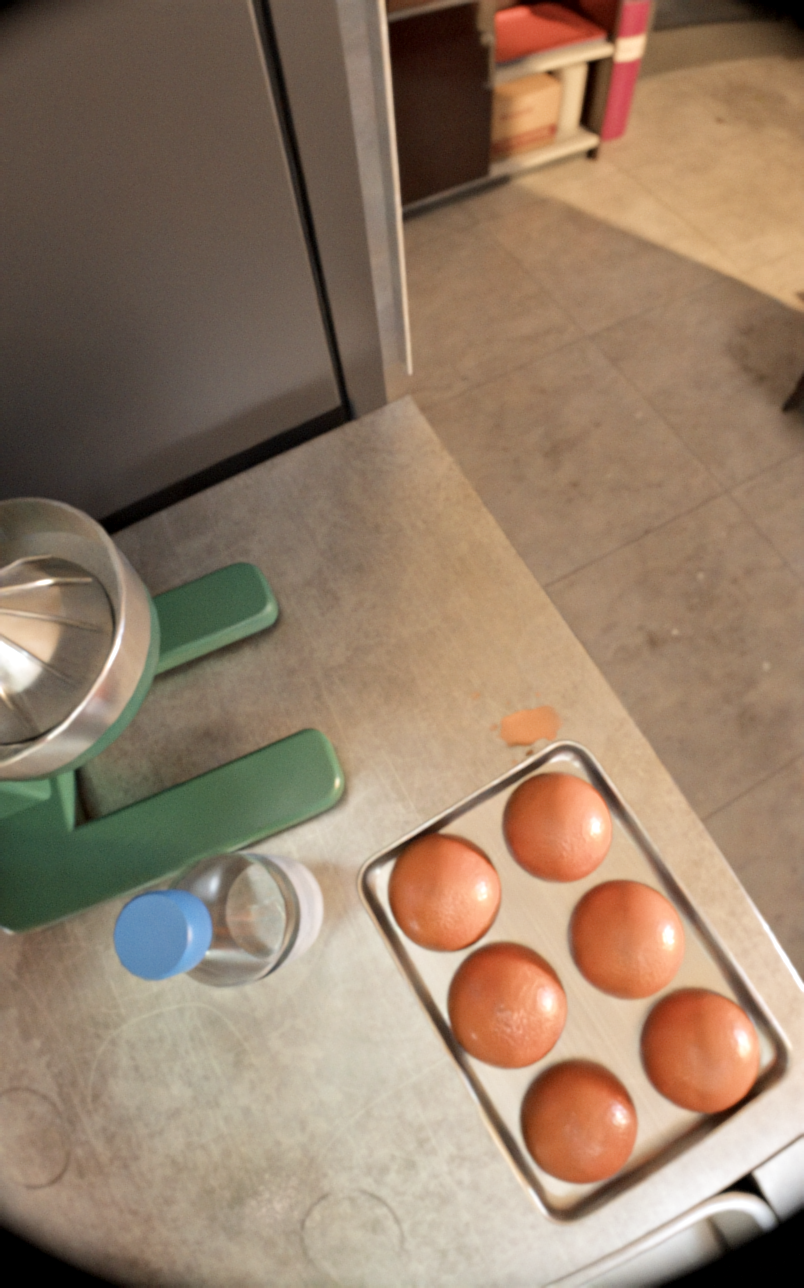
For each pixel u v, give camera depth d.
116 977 0.402
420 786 0.436
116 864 0.403
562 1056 0.361
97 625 0.278
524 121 1.850
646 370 1.674
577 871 0.383
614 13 1.595
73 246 0.351
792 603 1.390
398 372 1.739
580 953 0.368
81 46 0.264
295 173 0.388
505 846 0.412
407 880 0.382
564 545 1.493
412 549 0.507
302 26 0.305
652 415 1.616
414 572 0.499
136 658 0.273
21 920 0.392
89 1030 0.390
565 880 0.388
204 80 0.307
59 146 0.301
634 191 1.976
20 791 0.390
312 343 0.506
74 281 0.370
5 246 0.331
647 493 1.528
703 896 0.392
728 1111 0.332
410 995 0.386
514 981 0.353
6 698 0.254
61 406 0.441
